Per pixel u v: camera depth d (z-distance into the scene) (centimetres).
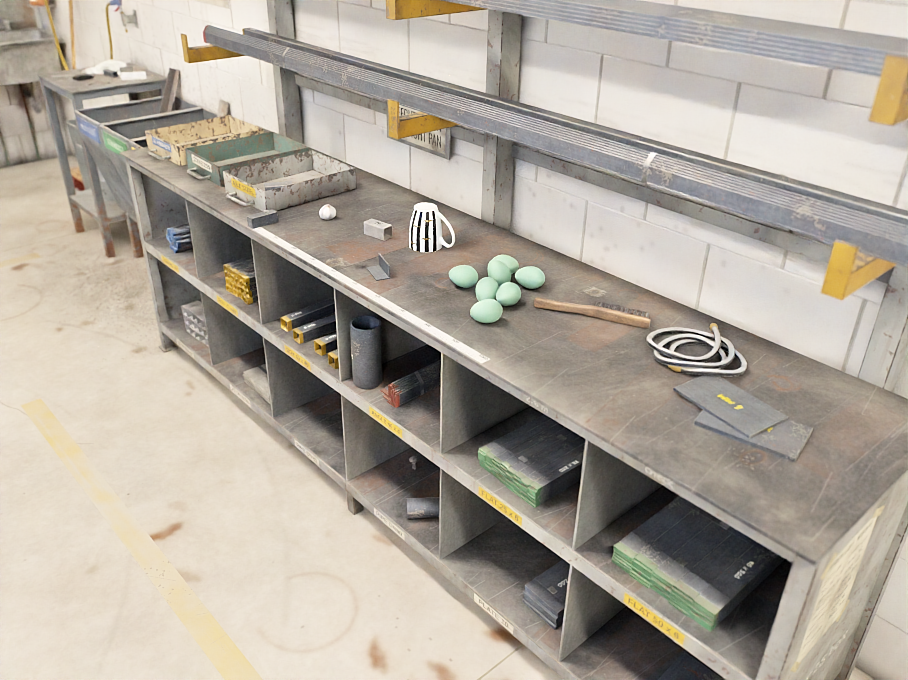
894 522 173.0
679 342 187.0
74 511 262.3
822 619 160.4
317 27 303.5
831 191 158.6
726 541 176.3
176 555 246.4
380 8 272.8
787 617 139.9
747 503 141.3
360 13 281.6
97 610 227.7
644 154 172.1
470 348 185.2
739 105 188.1
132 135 377.0
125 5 427.0
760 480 146.8
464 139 258.9
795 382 175.6
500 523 241.2
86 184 485.9
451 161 271.4
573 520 188.4
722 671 156.5
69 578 237.7
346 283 213.1
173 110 418.4
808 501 142.1
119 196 404.7
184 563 243.6
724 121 192.2
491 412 216.8
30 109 552.7
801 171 182.1
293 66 260.5
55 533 253.5
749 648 158.1
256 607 229.7
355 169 294.5
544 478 192.6
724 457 152.4
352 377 239.7
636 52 204.0
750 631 161.6
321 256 227.9
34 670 210.4
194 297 351.1
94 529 255.4
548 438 206.2
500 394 216.4
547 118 205.2
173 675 209.9
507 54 228.0
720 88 190.2
